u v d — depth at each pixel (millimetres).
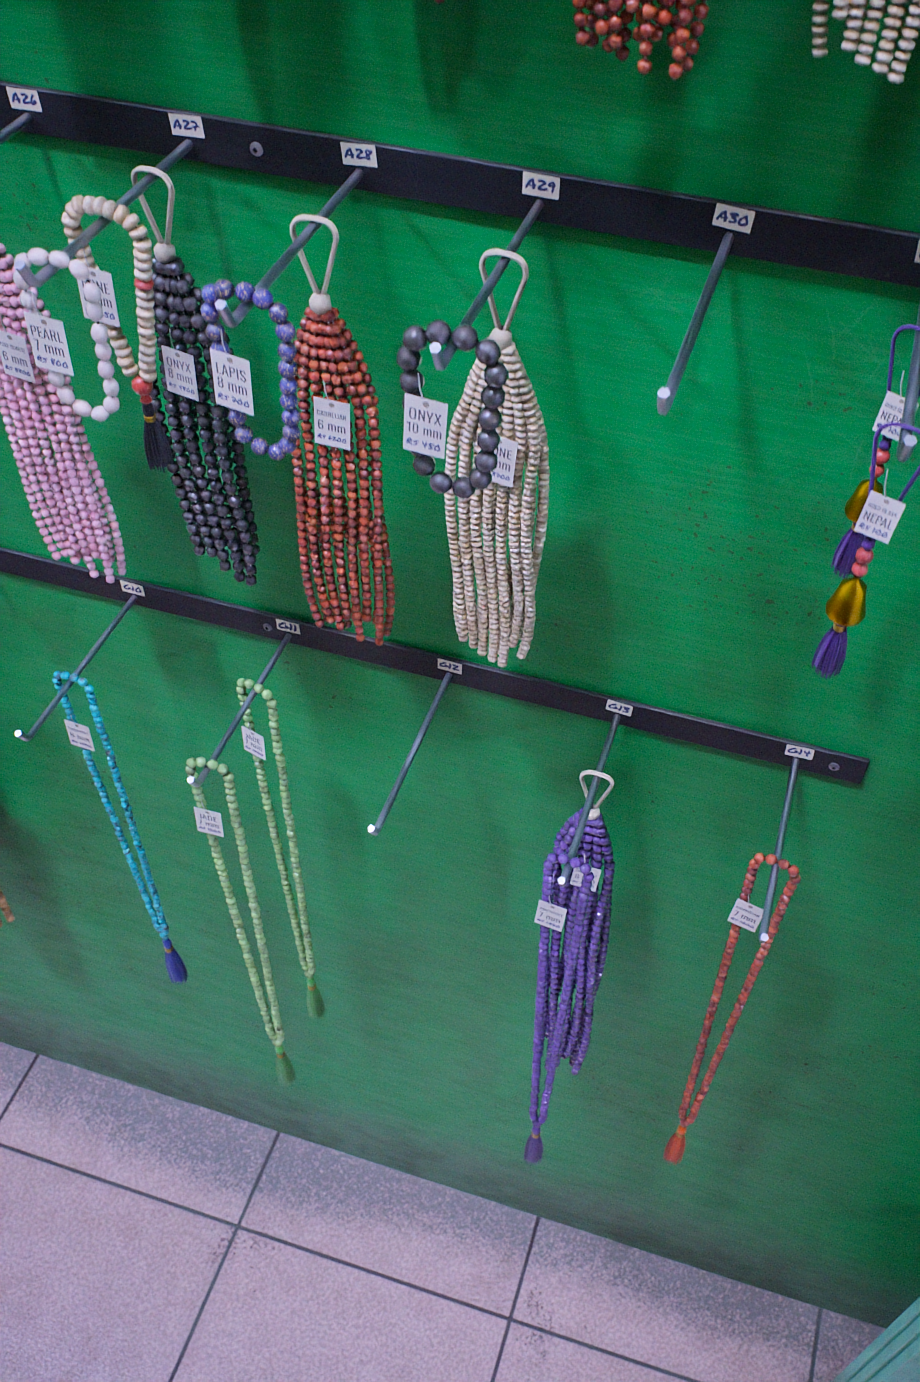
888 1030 938
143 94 548
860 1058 981
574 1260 1458
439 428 473
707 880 865
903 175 476
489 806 879
